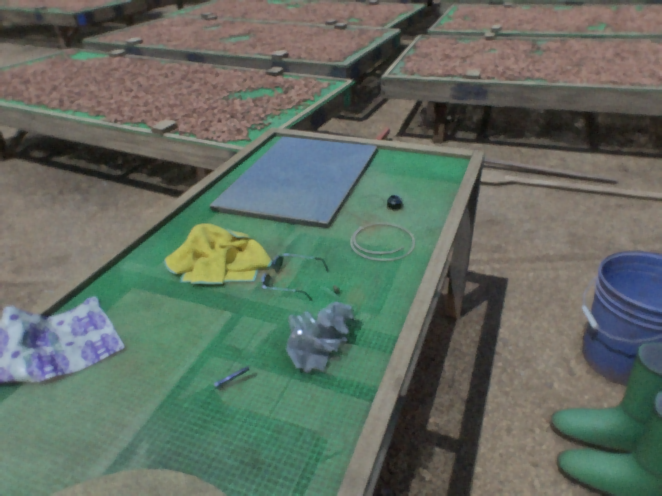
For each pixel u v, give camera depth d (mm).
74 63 3738
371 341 1032
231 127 2569
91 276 1164
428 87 3173
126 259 1238
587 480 1389
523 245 2385
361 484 720
